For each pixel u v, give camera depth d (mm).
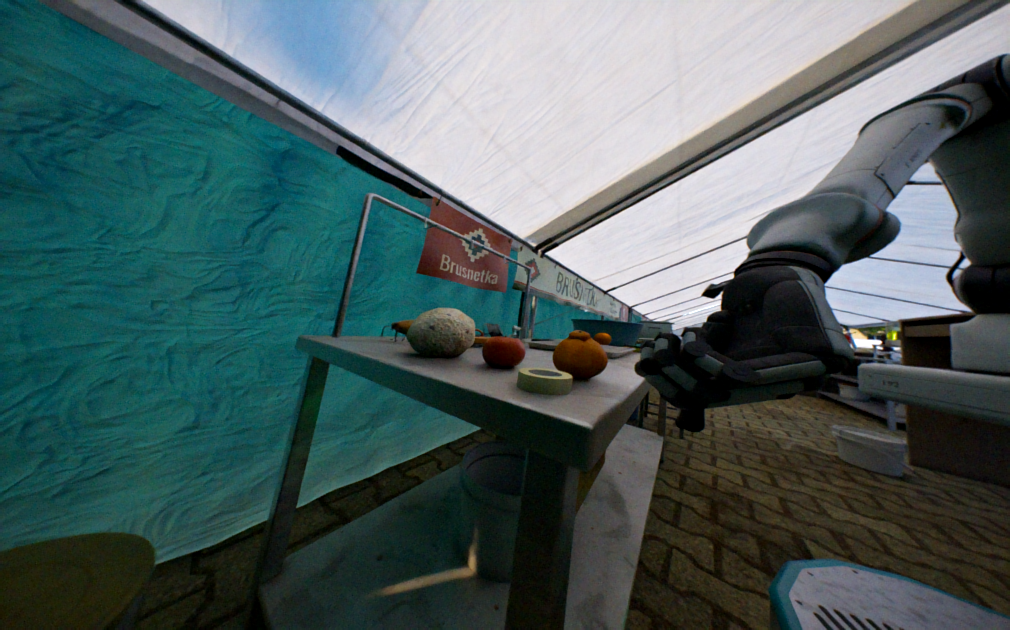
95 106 503
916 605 468
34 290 457
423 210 1127
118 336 532
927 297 3954
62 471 486
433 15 609
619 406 219
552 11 647
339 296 870
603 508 745
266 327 722
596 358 300
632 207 1677
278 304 735
